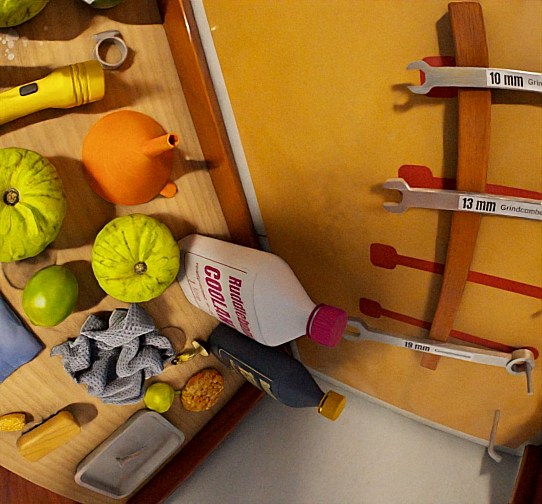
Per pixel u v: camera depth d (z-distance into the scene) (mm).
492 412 273
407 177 209
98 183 255
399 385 380
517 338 204
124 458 330
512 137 134
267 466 435
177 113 317
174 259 281
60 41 179
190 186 362
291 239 353
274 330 276
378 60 166
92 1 163
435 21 122
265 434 495
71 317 266
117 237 236
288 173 293
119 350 317
